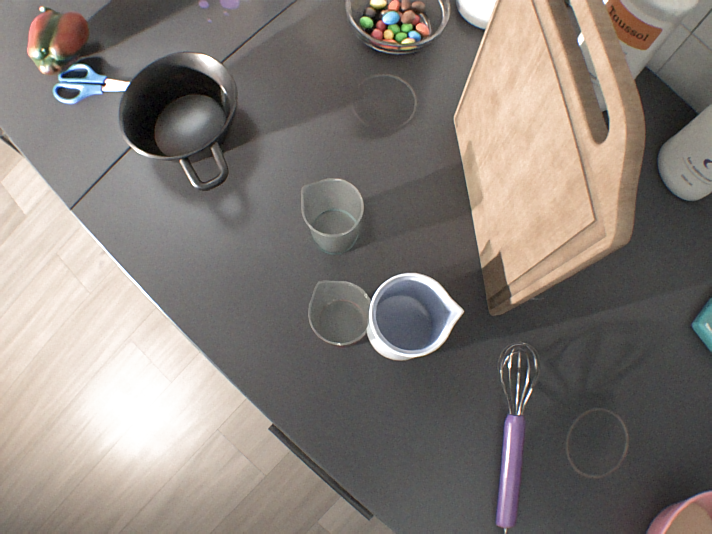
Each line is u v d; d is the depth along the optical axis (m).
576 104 0.295
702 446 0.521
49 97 0.611
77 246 1.520
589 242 0.309
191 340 0.548
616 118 0.252
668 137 0.600
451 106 0.604
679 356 0.543
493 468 0.521
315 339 0.549
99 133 0.598
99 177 0.587
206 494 1.375
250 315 0.554
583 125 0.291
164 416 1.418
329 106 0.604
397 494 0.516
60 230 1.531
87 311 1.479
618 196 0.266
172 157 0.524
